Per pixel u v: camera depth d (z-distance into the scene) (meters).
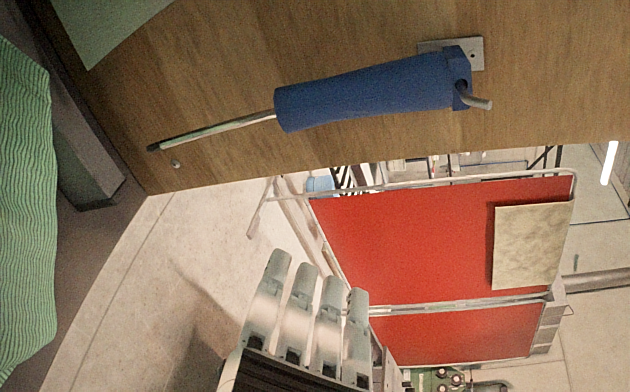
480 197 2.040
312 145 0.248
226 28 0.181
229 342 1.533
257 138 0.241
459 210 2.113
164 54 0.187
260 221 1.977
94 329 0.809
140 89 0.203
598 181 7.540
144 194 0.273
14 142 0.138
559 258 2.425
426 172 5.815
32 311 0.142
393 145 0.250
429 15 0.185
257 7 0.175
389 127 0.239
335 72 0.209
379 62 0.205
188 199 1.356
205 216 1.469
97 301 0.839
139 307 1.018
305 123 0.177
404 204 2.072
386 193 2.009
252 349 0.138
